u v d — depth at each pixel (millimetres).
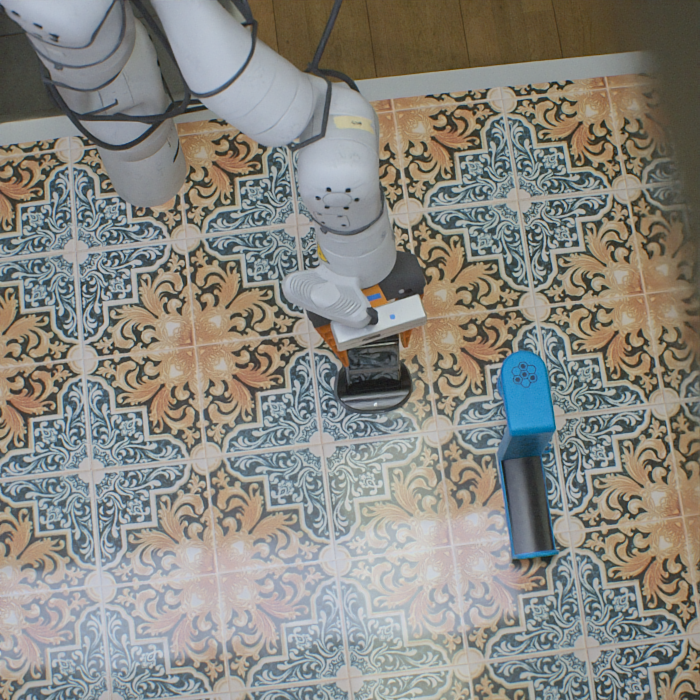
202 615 1648
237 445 1698
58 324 1738
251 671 1631
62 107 1381
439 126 1796
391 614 1645
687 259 74
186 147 1794
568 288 1741
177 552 1667
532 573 1655
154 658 1636
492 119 1798
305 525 1673
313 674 1629
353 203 1284
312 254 1756
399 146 1790
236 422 1705
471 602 1647
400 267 1475
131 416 1708
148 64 1475
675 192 75
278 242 1761
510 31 2814
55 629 1646
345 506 1678
